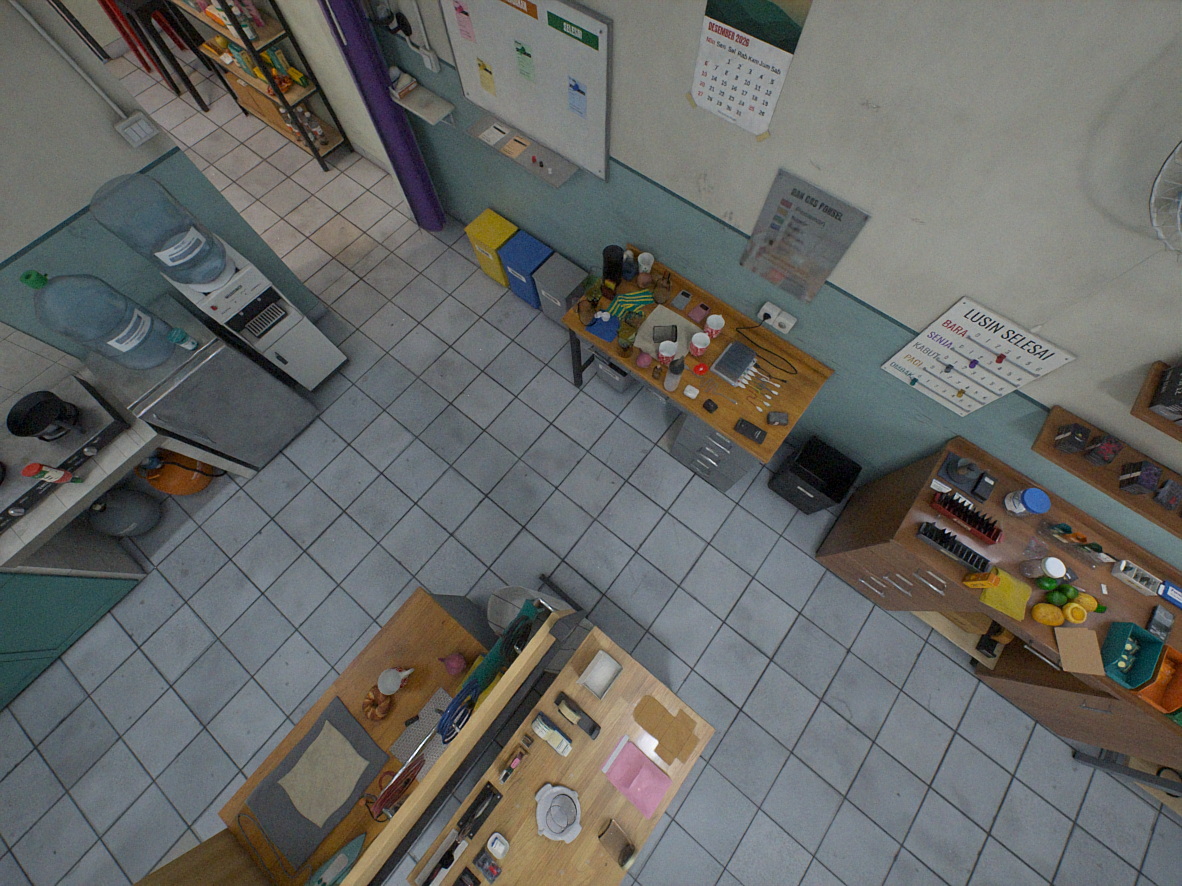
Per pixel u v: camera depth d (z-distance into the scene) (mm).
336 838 1557
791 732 2322
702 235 2008
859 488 2646
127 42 3838
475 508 2721
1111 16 899
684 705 1662
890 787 2240
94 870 2161
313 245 3392
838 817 2202
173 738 2339
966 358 1621
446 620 1785
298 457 2839
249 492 2767
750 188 1686
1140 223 1093
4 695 2340
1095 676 1663
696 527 2672
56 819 2229
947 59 1094
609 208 2265
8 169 1712
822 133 1391
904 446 2194
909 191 1358
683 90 1569
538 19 1706
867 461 2466
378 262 3334
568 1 1575
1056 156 1099
